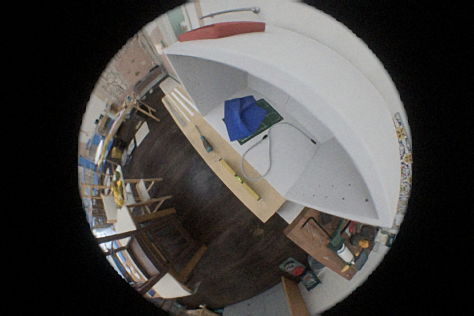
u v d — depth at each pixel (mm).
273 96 463
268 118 469
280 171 414
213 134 478
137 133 1448
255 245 1023
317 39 115
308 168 384
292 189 370
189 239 756
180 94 555
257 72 65
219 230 1078
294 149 434
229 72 365
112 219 334
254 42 65
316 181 252
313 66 53
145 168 1276
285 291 554
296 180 403
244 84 503
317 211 278
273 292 672
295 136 449
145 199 786
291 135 450
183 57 180
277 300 493
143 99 1708
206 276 873
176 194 1182
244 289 804
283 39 76
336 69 57
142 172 1261
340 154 216
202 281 835
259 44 63
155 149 1347
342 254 176
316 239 252
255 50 57
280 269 901
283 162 422
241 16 145
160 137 1395
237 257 981
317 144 438
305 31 113
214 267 930
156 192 1185
